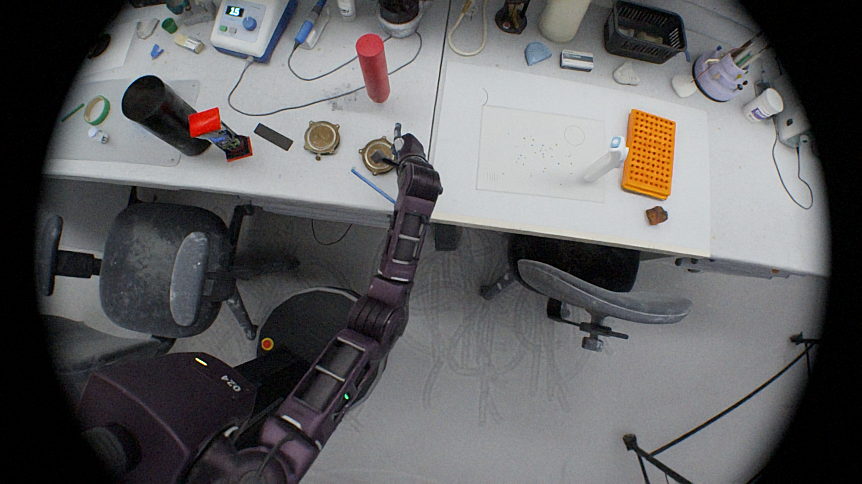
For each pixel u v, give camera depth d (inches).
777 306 65.20
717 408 62.27
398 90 32.33
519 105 32.34
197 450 14.68
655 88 33.45
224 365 22.24
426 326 62.35
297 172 31.07
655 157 31.17
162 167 30.70
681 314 29.64
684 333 63.82
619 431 61.25
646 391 62.28
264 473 15.53
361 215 39.82
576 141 32.11
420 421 60.38
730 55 29.56
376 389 60.77
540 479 59.79
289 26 32.82
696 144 32.65
